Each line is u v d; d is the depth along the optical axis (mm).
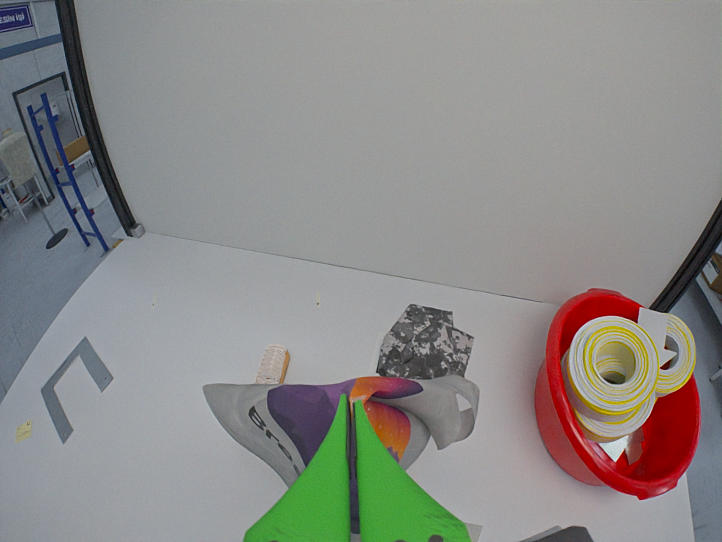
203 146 523
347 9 306
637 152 317
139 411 384
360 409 132
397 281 645
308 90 411
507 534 270
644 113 269
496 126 384
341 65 373
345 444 108
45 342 436
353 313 578
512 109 358
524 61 301
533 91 328
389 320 567
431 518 66
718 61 134
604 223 428
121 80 417
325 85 401
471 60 325
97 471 274
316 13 316
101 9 273
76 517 193
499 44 296
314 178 529
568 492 299
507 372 478
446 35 308
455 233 540
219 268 663
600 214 420
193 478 321
